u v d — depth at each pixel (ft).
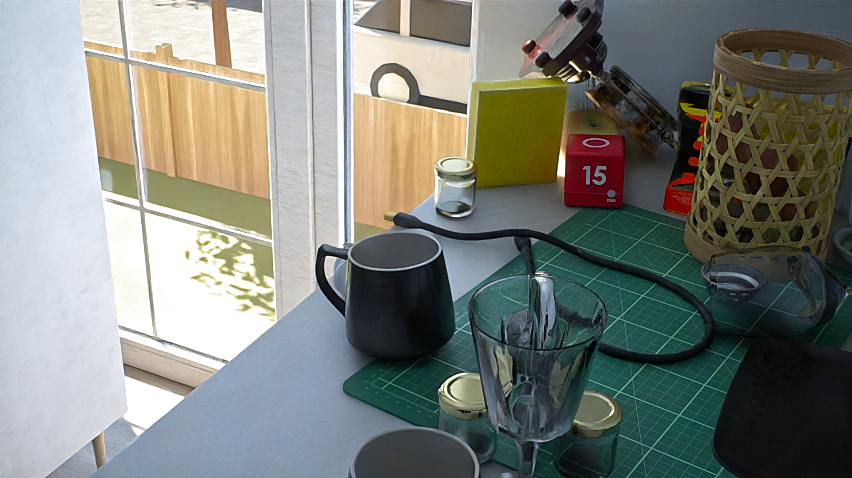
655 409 2.694
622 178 3.667
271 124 6.515
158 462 2.475
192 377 7.777
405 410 2.663
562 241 3.393
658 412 2.683
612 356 2.904
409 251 2.951
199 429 2.588
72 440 6.322
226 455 2.504
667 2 4.352
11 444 5.857
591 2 3.925
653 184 3.948
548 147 3.862
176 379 7.867
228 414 2.644
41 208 5.656
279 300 7.082
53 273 5.851
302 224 6.712
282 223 6.784
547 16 4.610
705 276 3.172
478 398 2.429
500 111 3.735
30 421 5.953
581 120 3.920
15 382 5.775
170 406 7.628
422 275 2.731
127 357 8.021
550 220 3.658
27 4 5.251
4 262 5.502
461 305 3.122
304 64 6.213
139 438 2.552
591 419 2.369
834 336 3.024
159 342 7.907
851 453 2.501
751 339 2.999
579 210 3.734
